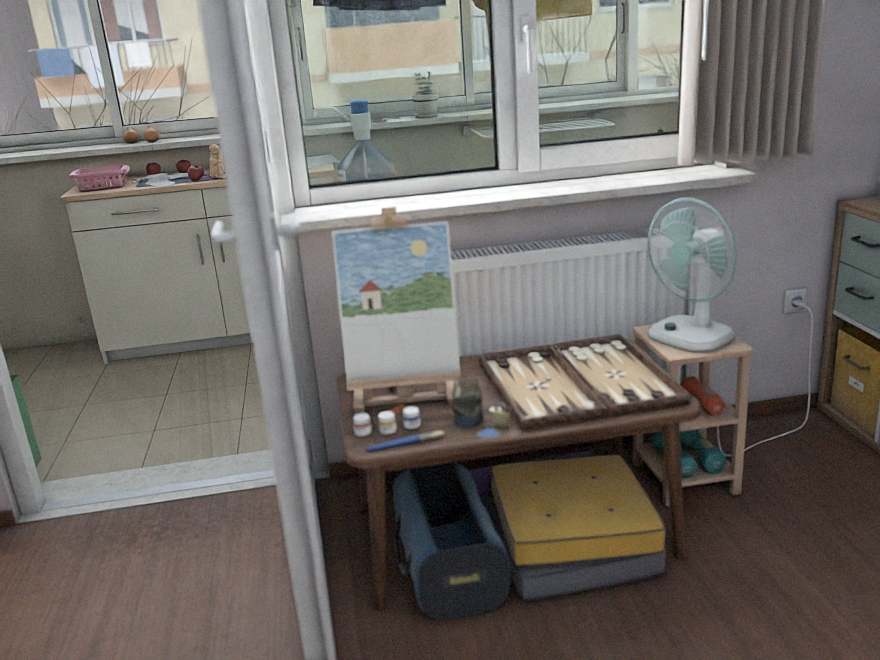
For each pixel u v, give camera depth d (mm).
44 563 2412
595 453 2777
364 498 2517
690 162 2400
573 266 2498
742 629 1965
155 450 3019
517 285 2489
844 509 2384
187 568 2341
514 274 2480
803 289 2795
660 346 2376
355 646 2003
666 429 2100
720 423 2391
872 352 2651
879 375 2631
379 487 2008
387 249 2127
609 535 2072
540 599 2115
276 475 1756
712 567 2185
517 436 1979
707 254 2312
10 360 3982
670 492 2163
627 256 2522
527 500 2224
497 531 2286
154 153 3910
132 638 2086
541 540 2065
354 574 2263
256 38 2279
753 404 2920
